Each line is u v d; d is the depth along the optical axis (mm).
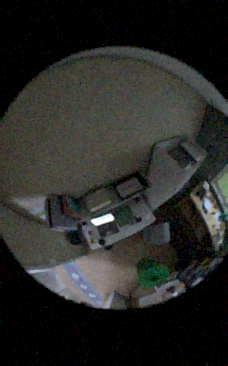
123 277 967
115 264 1242
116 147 566
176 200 1996
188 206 1503
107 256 1387
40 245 475
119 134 495
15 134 120
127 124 459
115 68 135
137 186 842
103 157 581
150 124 520
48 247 594
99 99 276
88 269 1107
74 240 1231
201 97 290
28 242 303
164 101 377
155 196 1094
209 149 876
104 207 763
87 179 667
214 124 498
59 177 507
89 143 451
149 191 1217
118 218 1213
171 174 651
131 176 909
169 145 799
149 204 1411
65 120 282
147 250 1396
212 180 1009
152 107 406
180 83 206
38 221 737
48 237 746
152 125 534
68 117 279
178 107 440
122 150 611
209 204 920
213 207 885
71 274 867
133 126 487
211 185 1050
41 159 340
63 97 183
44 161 361
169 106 421
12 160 178
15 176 244
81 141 416
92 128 390
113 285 769
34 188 422
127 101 333
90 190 796
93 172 643
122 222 1179
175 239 1401
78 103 248
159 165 765
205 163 1105
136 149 666
